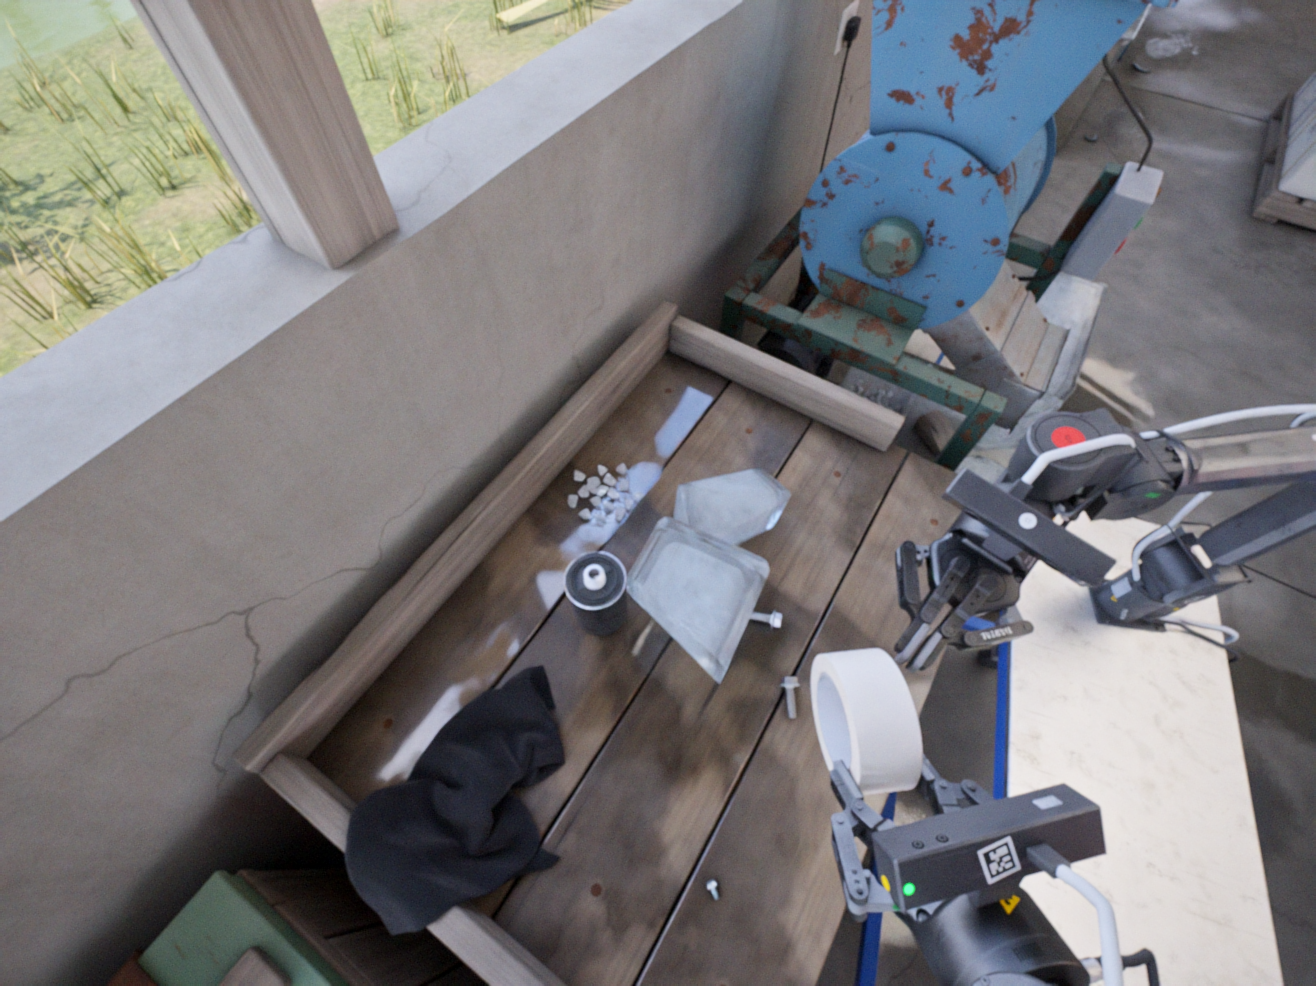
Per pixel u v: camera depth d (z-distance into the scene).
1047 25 0.725
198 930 0.663
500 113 0.728
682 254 1.167
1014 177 0.957
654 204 0.984
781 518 0.936
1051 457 0.469
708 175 1.101
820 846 0.701
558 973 0.636
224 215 2.417
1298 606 1.686
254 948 0.645
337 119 0.507
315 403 0.600
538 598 0.859
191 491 0.531
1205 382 2.135
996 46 0.769
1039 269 1.295
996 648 1.514
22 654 0.475
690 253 1.197
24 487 0.437
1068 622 0.905
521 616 0.845
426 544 0.888
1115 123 3.088
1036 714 0.833
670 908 0.669
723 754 0.753
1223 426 2.029
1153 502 0.528
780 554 0.903
